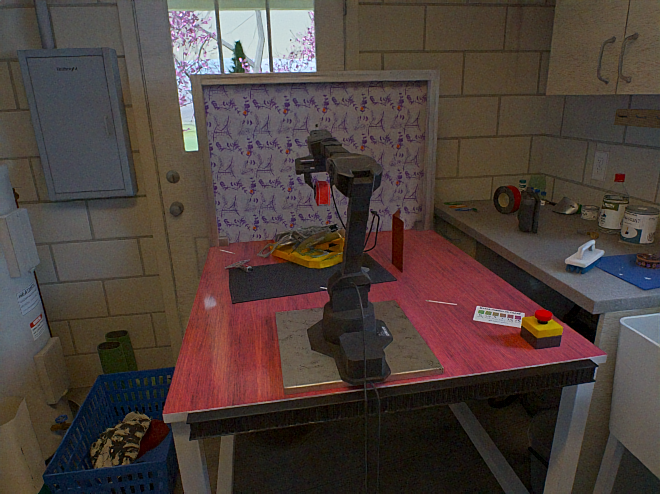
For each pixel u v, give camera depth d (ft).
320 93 5.854
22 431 4.528
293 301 4.390
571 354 3.350
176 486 5.560
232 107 5.721
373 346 3.113
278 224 6.318
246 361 3.392
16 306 5.326
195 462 3.029
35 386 5.639
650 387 3.411
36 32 5.838
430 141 6.185
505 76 7.028
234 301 4.403
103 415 6.300
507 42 6.863
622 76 4.418
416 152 6.334
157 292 7.252
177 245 7.067
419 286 4.654
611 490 4.585
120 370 6.729
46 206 6.558
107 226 6.792
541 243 5.259
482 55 6.869
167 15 6.059
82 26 5.904
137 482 4.918
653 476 4.627
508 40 6.855
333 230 5.380
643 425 3.527
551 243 5.249
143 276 7.135
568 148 6.902
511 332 3.694
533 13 6.786
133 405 6.606
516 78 7.065
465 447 6.064
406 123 6.178
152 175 6.619
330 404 2.904
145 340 7.487
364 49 6.572
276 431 6.469
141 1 5.930
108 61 5.824
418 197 6.556
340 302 3.421
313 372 3.132
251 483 5.584
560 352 3.382
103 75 5.867
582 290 3.967
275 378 3.174
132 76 6.157
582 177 6.648
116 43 6.035
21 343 5.415
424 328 3.804
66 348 7.310
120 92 6.138
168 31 6.113
